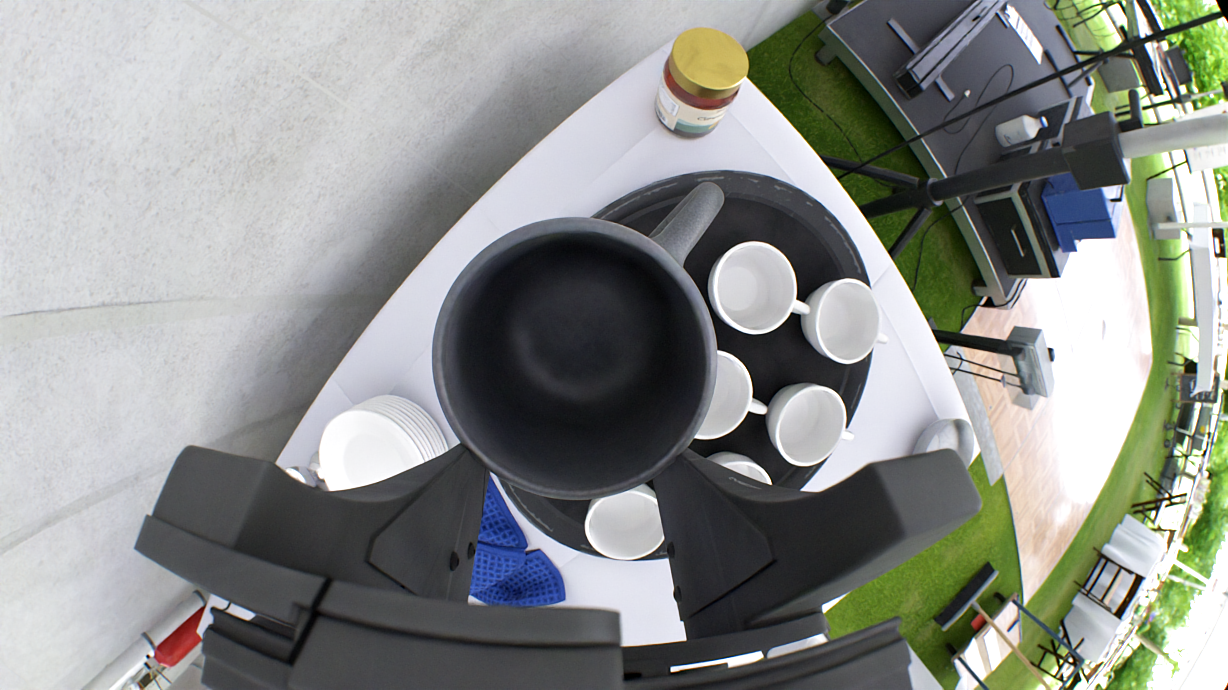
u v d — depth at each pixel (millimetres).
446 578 90
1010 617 1185
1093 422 1195
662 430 131
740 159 391
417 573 72
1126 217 971
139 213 144
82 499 173
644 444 134
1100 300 1084
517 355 185
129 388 220
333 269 468
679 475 112
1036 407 1185
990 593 1365
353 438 373
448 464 99
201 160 174
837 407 369
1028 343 630
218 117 163
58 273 88
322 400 438
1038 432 1204
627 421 167
